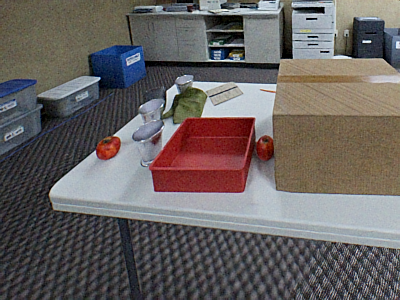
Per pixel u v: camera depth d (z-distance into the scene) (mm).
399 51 2659
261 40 2711
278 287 807
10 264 892
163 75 2673
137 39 2907
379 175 502
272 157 631
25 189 1220
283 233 471
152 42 2889
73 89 1940
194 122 707
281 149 505
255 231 478
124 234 664
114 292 804
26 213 1091
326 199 507
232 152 648
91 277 847
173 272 855
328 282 817
